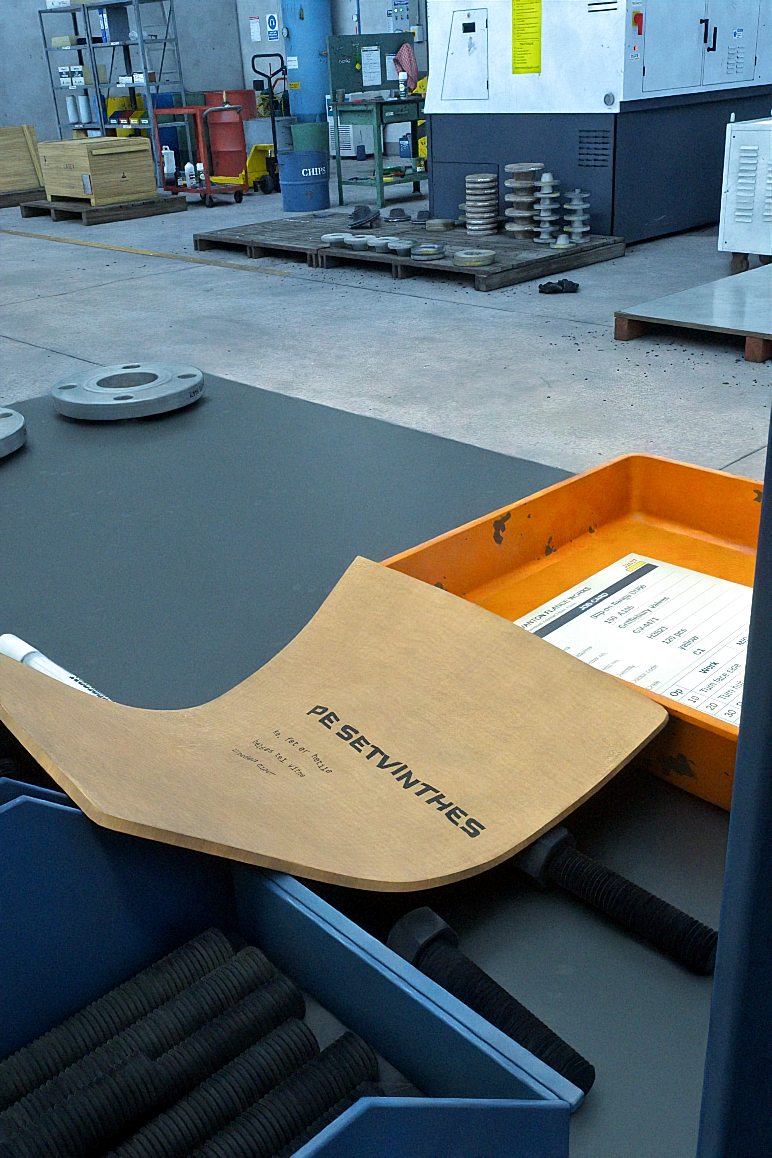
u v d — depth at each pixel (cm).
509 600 67.9
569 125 659.2
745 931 8.9
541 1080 29.2
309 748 50.6
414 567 64.2
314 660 58.3
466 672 52.8
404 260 620.2
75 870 33.6
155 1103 30.5
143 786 38.1
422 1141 23.7
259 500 86.6
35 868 32.6
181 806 37.8
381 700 53.0
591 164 657.1
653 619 64.4
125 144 934.6
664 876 45.4
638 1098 36.0
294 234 733.0
